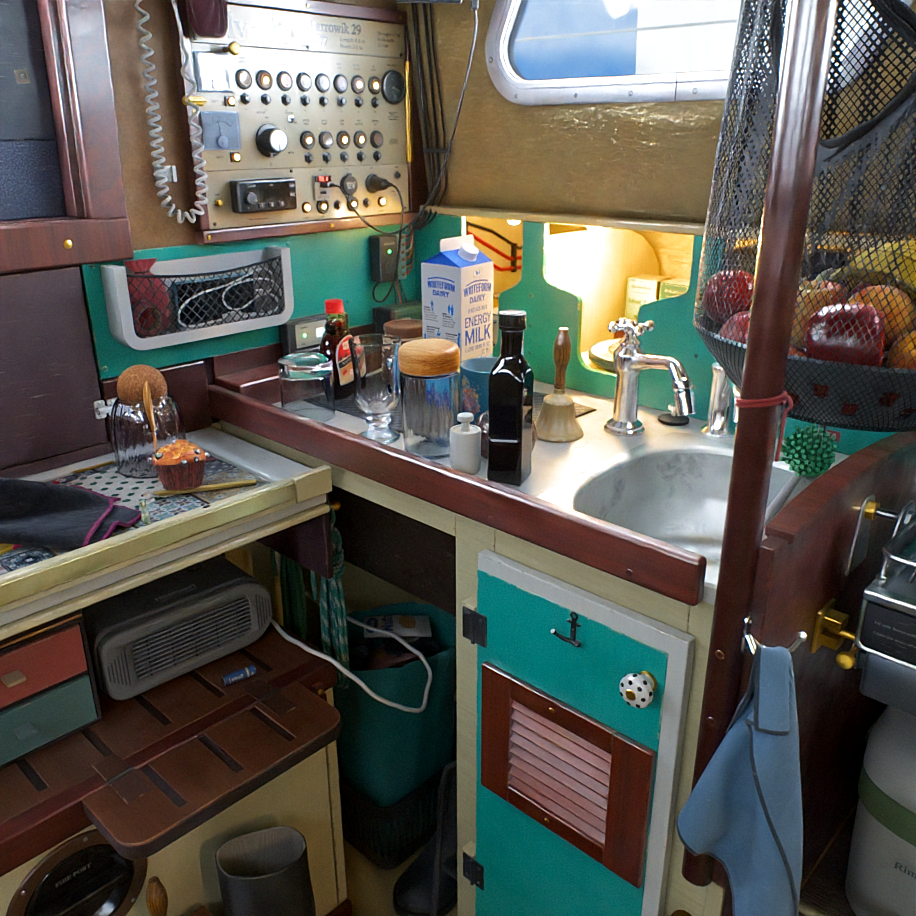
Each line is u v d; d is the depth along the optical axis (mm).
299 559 1320
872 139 764
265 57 1300
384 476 1111
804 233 682
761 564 789
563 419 1221
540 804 1066
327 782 1361
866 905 1121
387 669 1434
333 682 1290
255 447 1305
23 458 1183
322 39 1365
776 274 688
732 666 824
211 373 1388
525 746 1059
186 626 1213
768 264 690
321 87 1379
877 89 1031
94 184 1158
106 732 1128
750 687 784
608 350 1506
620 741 937
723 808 854
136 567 1018
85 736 1127
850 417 862
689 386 1116
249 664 1272
